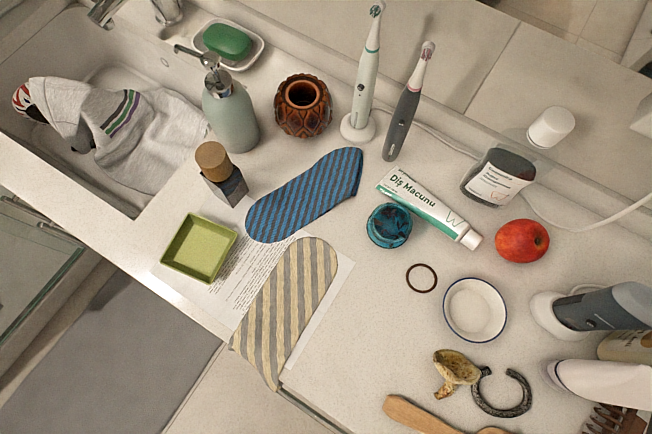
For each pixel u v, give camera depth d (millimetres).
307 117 566
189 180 596
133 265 549
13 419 1232
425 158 614
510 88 498
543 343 519
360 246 563
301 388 496
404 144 623
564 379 452
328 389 496
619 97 427
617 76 409
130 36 754
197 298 534
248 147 601
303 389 496
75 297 1373
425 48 387
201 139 796
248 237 565
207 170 469
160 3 659
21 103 657
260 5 637
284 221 571
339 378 501
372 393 495
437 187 597
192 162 607
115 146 742
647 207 536
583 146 510
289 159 611
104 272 1405
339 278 546
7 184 590
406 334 521
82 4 758
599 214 581
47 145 800
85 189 589
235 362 1304
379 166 608
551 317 500
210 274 540
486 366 501
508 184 512
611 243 569
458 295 536
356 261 555
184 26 702
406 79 592
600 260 560
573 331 492
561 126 402
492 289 523
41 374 1279
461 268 553
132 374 1284
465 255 560
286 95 575
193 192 589
